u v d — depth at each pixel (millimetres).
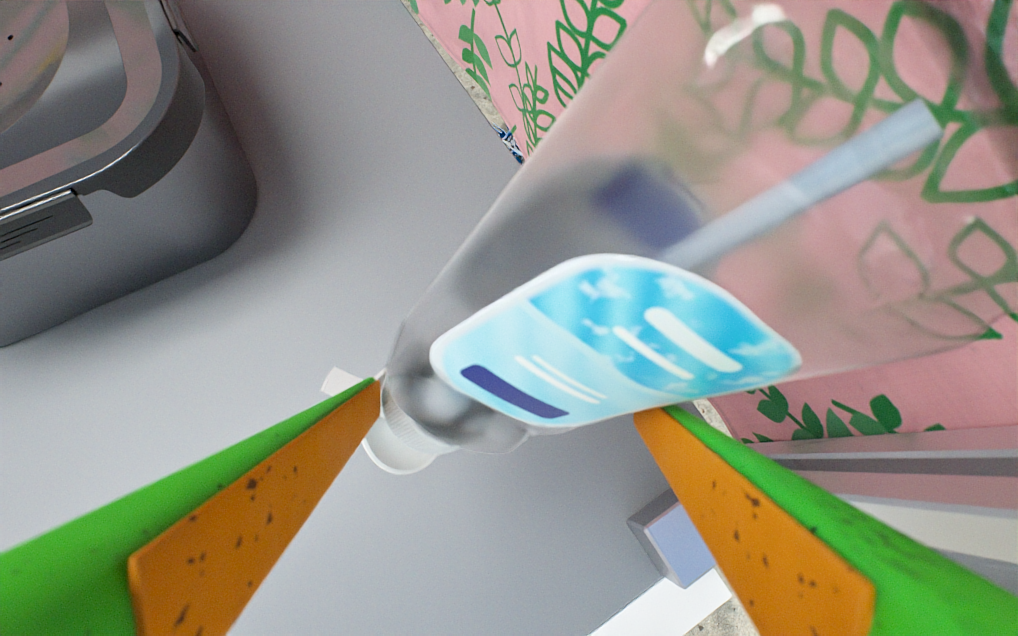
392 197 345
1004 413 144
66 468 288
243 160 327
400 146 356
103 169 214
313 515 286
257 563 76
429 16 372
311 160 350
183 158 258
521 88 308
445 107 367
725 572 83
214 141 282
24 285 265
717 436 97
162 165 233
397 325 319
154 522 58
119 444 293
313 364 310
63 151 220
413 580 278
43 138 233
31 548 50
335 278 326
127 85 242
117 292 308
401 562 280
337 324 318
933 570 51
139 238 275
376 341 316
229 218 311
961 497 121
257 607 272
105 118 237
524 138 339
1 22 262
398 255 333
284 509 85
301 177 346
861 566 55
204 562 62
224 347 311
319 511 286
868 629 51
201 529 62
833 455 192
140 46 235
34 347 307
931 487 132
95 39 249
